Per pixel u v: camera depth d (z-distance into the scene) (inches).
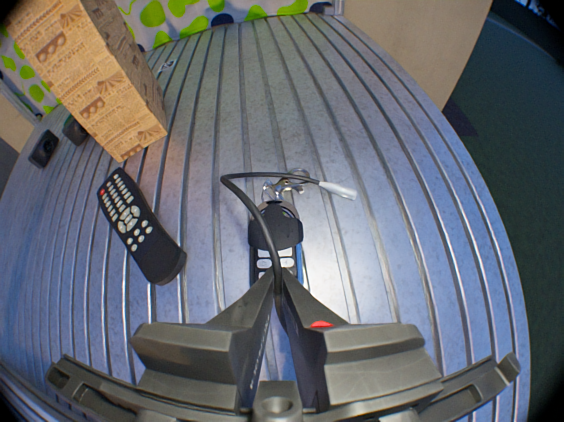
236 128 10.82
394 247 7.50
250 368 2.50
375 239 8.19
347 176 8.96
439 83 29.49
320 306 3.05
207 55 16.52
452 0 14.41
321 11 18.70
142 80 9.40
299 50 14.55
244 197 4.77
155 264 7.27
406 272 7.05
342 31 15.74
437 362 5.72
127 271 8.37
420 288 6.72
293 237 7.28
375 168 9.00
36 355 6.07
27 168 14.42
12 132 20.78
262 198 8.74
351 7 19.01
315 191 8.81
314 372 2.05
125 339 6.87
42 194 11.57
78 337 6.81
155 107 10.58
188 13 17.03
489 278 6.25
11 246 10.00
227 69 13.81
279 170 9.98
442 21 18.17
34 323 7.02
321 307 3.02
